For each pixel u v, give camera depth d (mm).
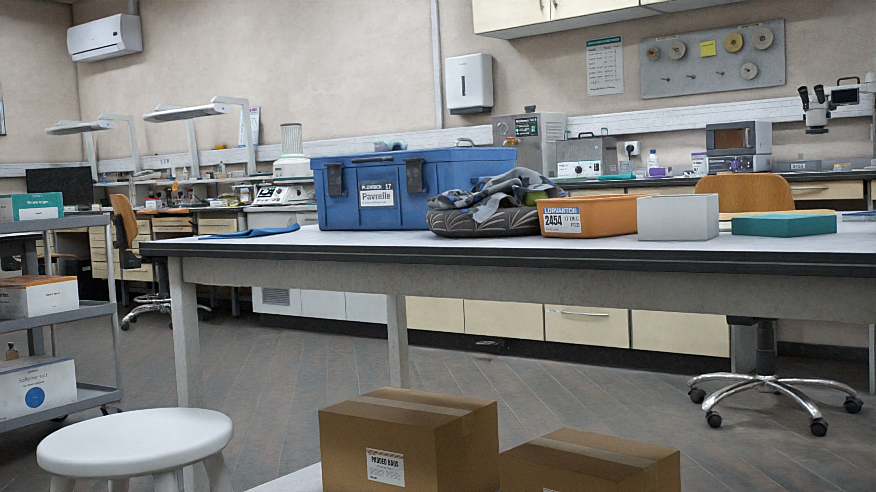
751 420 3256
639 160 4692
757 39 4200
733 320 3099
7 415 3195
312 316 5599
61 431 1480
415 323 4977
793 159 4198
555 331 4402
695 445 2998
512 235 1467
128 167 7595
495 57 5205
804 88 3706
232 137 6781
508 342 4653
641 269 1137
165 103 7279
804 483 2597
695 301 1146
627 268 1150
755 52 4247
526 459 1668
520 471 1676
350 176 1863
